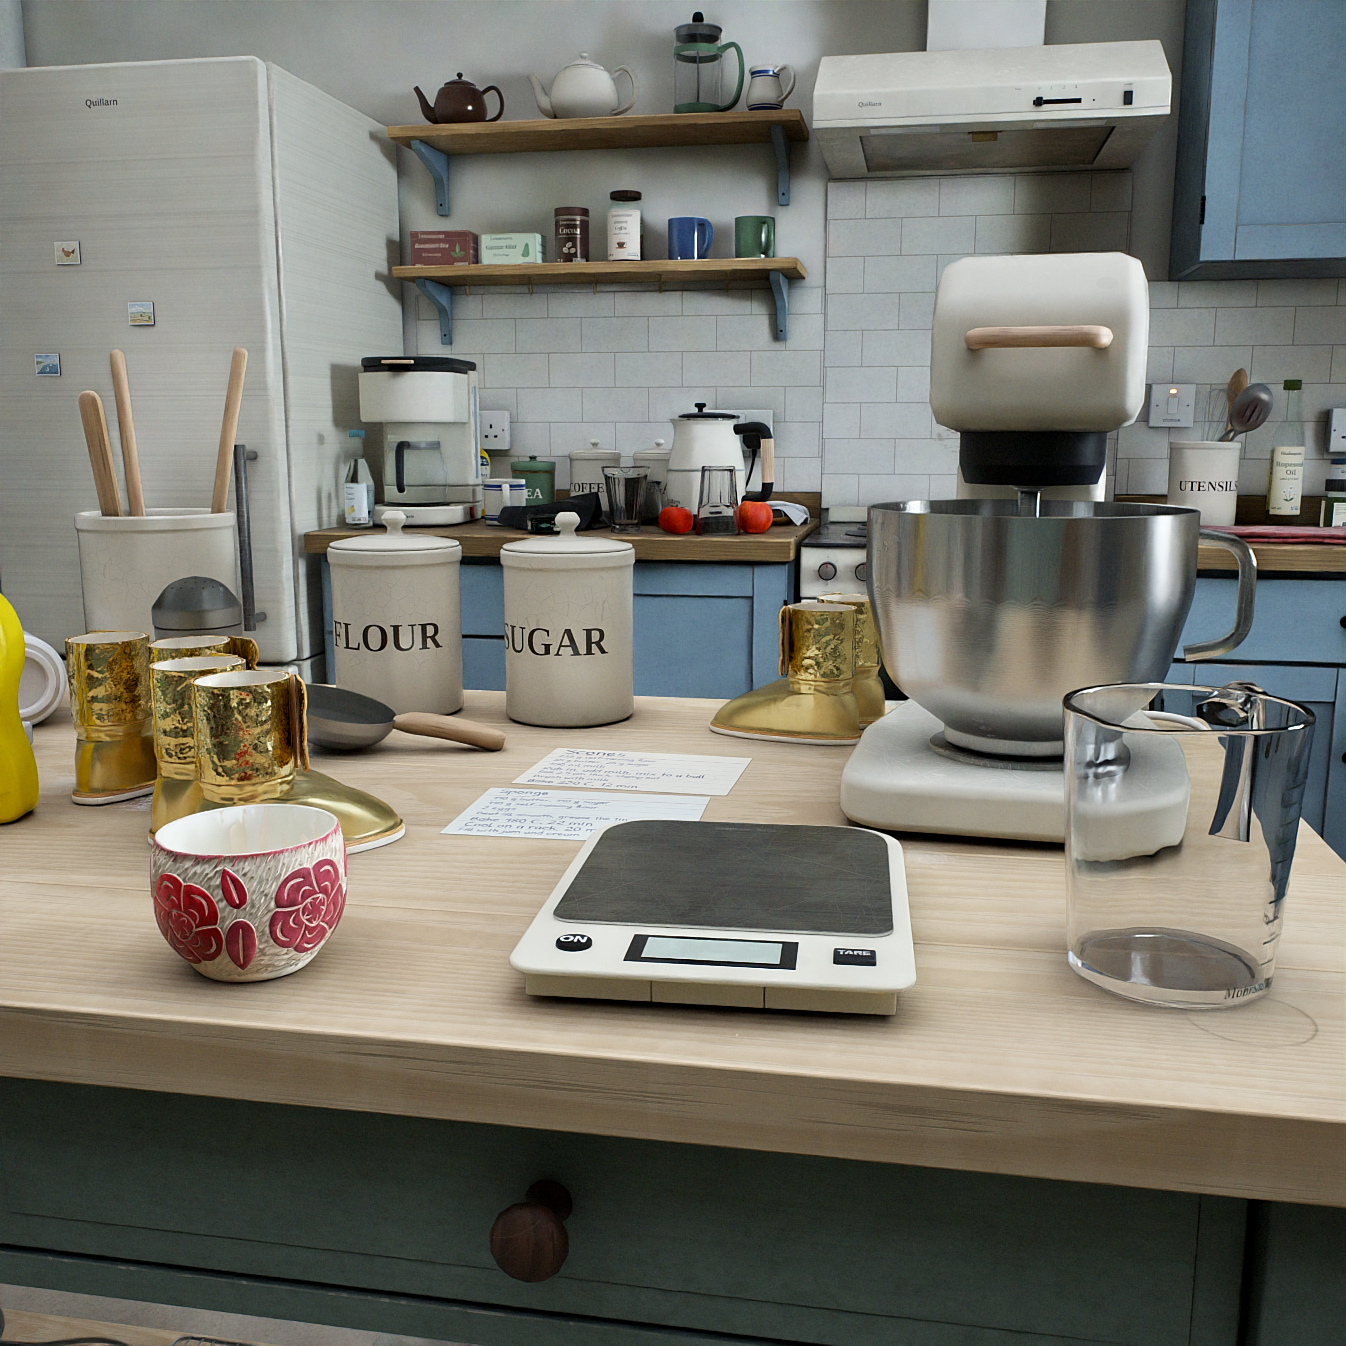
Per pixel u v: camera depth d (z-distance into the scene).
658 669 2.515
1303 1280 0.521
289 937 0.581
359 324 2.830
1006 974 0.602
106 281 2.487
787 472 2.976
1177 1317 0.547
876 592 0.832
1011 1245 0.554
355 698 1.043
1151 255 2.767
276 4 3.005
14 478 2.595
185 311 2.469
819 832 0.739
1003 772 0.813
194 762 0.776
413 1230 0.606
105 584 1.132
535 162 2.963
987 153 2.598
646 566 2.475
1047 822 0.769
